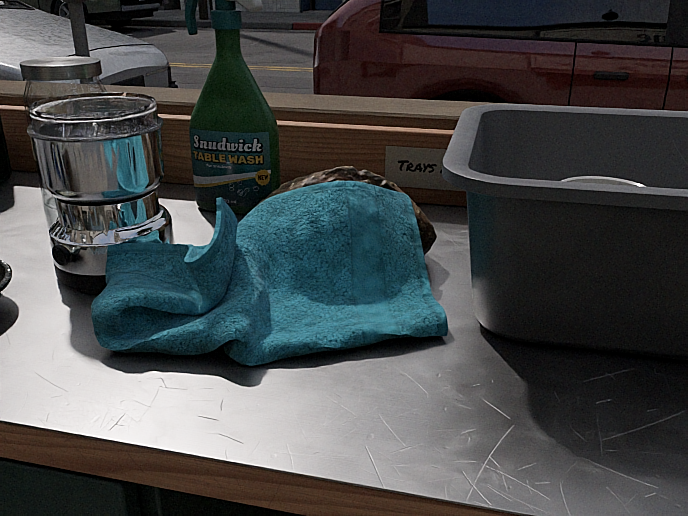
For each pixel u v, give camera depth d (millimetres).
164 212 638
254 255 571
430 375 484
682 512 363
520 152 692
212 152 769
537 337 511
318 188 605
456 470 393
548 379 480
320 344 500
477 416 440
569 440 418
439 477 387
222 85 744
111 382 475
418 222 637
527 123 682
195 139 773
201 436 421
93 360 502
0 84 1098
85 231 590
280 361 501
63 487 449
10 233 740
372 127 822
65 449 432
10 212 804
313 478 391
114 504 443
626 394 463
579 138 675
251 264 558
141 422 434
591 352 513
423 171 817
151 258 579
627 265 465
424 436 421
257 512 665
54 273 644
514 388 469
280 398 458
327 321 534
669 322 479
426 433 424
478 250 500
